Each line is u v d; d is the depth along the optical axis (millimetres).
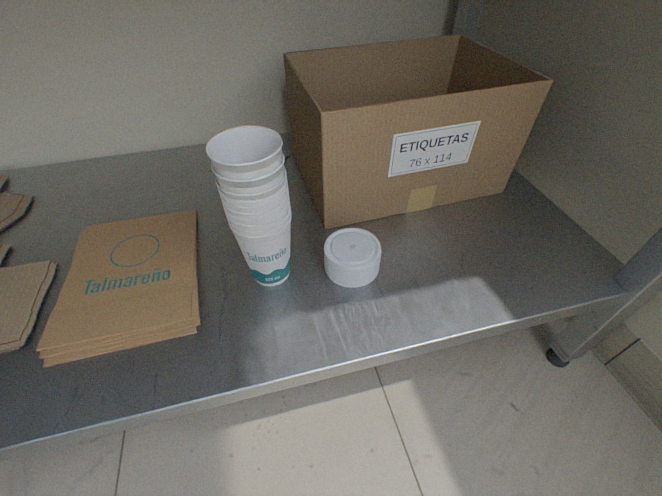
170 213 589
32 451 368
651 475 519
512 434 561
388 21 737
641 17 480
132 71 687
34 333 443
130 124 757
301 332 438
